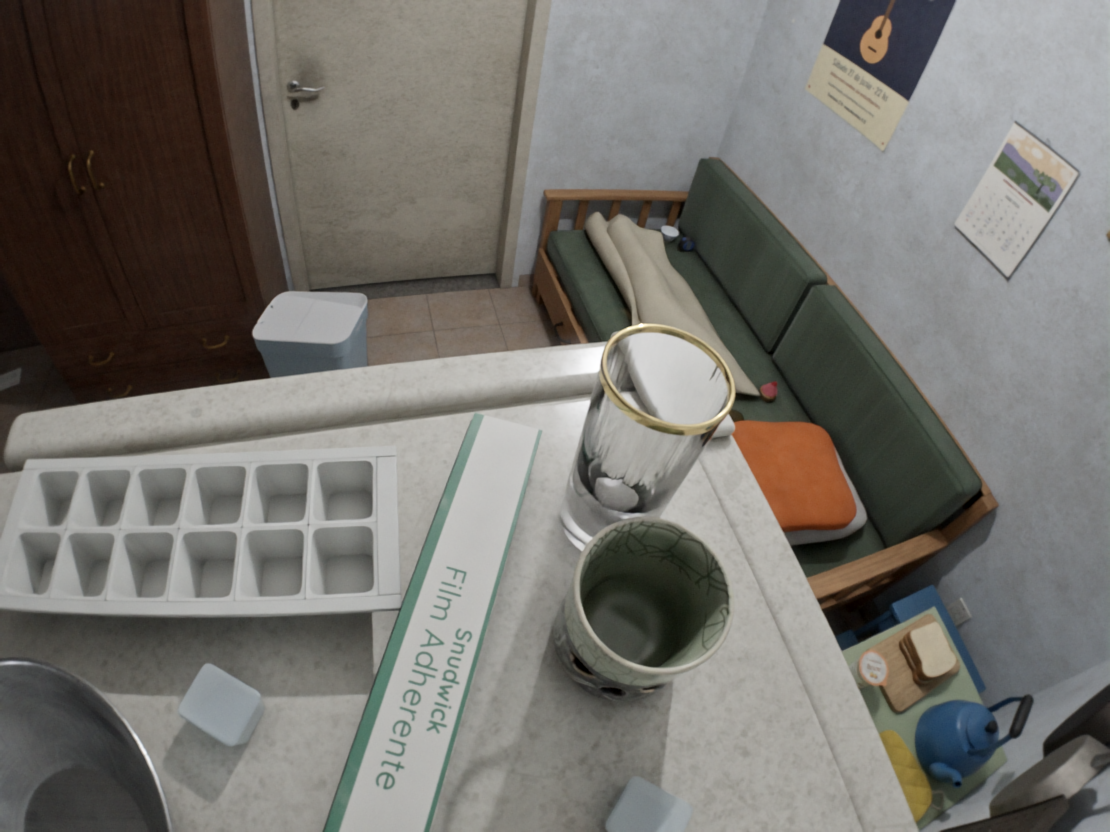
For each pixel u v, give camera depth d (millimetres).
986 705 1388
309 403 400
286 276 2393
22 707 192
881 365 1612
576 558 350
